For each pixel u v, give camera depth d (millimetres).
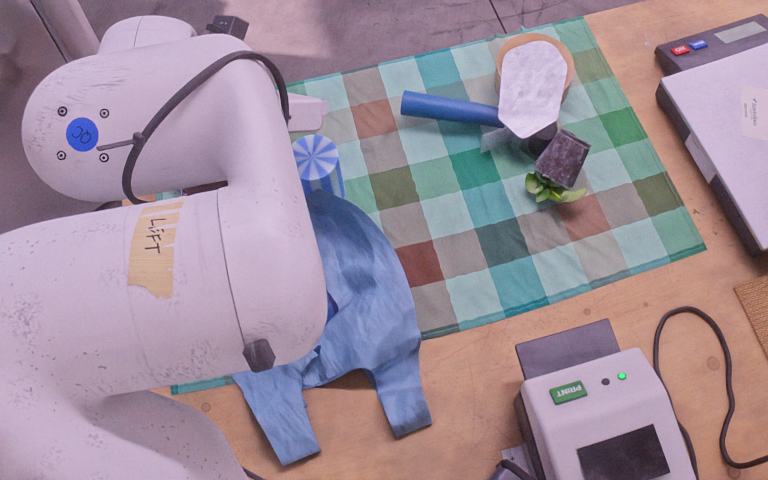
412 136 964
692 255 798
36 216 1669
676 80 923
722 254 793
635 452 540
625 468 531
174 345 255
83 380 250
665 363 709
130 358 251
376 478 656
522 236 844
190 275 261
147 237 271
